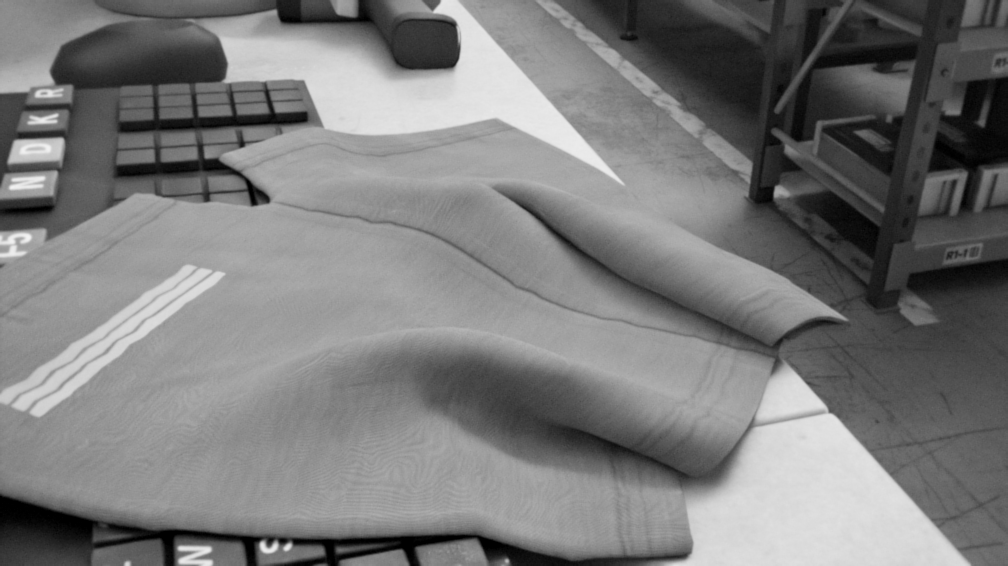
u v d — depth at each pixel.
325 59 0.674
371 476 0.271
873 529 0.290
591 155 0.529
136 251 0.377
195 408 0.291
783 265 2.258
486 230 0.399
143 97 0.537
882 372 1.897
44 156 0.457
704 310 0.374
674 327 0.375
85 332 0.327
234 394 0.290
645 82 3.347
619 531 0.280
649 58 3.573
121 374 0.308
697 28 3.897
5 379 0.300
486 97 0.608
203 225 0.399
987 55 1.846
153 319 0.336
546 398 0.305
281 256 0.380
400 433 0.287
